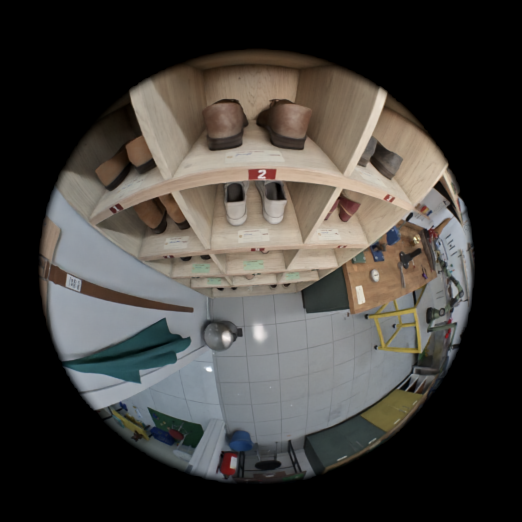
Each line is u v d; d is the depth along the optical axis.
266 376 1.202
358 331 1.348
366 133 0.089
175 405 0.958
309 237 0.391
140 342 0.343
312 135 0.225
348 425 0.666
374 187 0.183
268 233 0.436
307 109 0.116
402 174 0.189
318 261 0.694
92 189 0.138
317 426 0.862
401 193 0.200
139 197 0.175
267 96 0.205
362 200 0.427
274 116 0.147
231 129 0.155
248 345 1.324
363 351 1.248
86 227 0.172
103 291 0.216
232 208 0.371
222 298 1.486
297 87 0.152
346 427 0.644
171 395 1.015
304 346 1.318
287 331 1.378
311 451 0.452
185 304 0.895
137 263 0.449
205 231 0.367
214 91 0.165
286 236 0.435
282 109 0.124
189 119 0.159
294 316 1.433
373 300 0.604
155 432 0.522
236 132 0.168
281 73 0.102
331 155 0.191
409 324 0.978
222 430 0.759
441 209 0.395
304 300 1.431
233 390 1.129
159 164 0.137
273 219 0.423
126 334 0.318
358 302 0.602
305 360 1.261
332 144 0.173
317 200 0.296
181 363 0.638
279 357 1.280
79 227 0.142
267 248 0.431
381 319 1.380
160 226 0.408
